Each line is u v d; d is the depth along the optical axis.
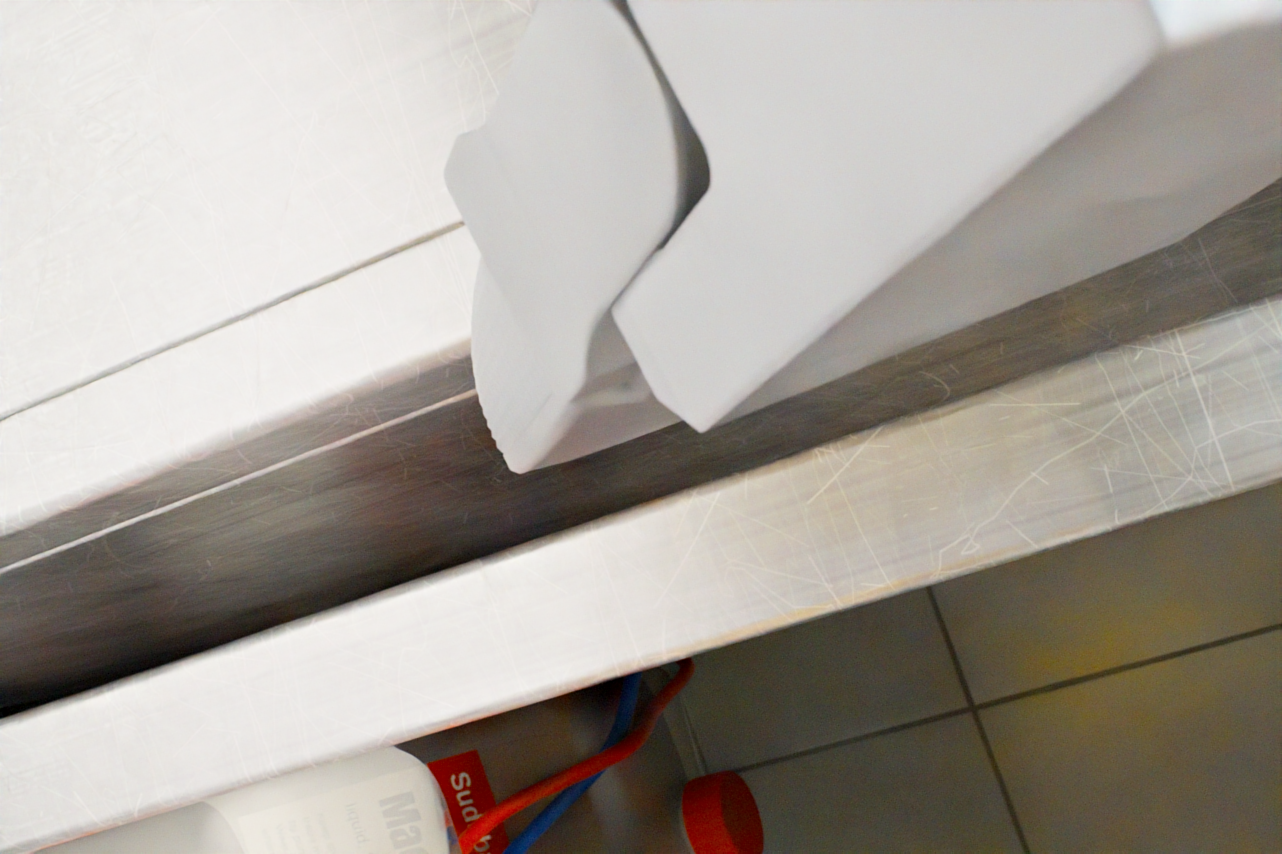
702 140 0.055
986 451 0.346
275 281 0.326
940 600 1.044
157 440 0.339
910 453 0.352
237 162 0.330
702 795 0.764
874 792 1.060
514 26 0.307
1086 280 0.462
